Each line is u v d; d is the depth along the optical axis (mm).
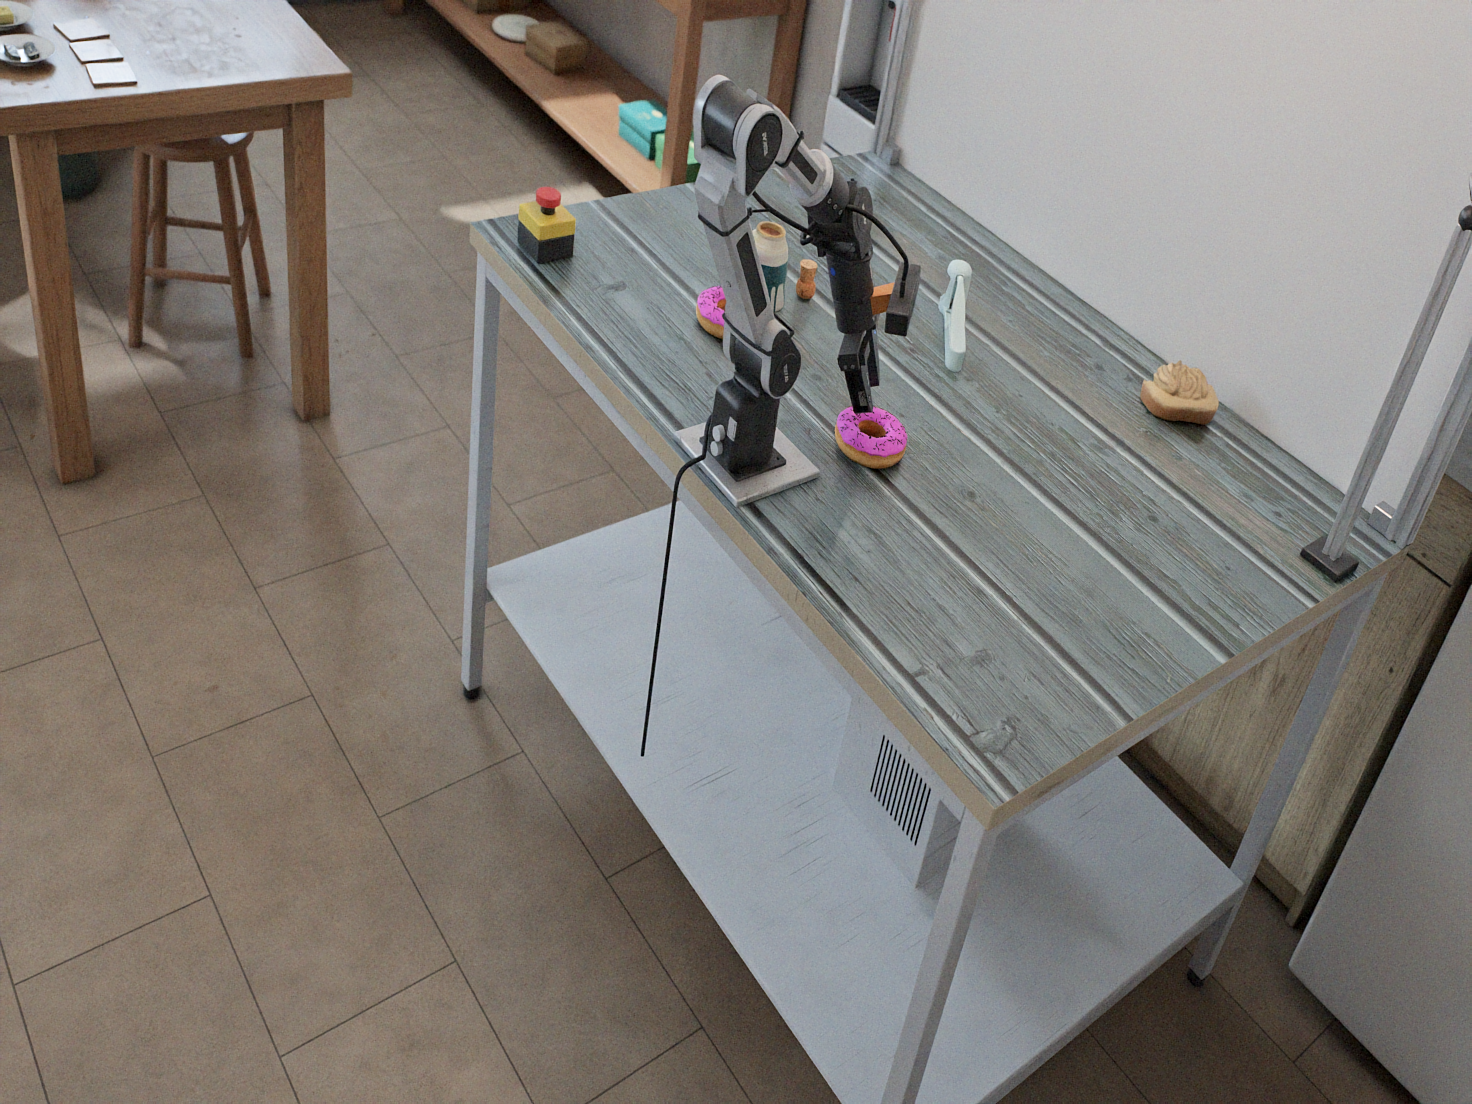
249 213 3312
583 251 2119
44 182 2498
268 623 2610
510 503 3025
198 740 2369
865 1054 1873
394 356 3371
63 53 2556
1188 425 2073
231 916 2125
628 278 2082
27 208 2500
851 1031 1896
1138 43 2140
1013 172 2399
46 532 2679
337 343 3366
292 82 2672
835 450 1836
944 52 2475
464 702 2554
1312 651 2355
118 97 2472
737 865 2075
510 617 2393
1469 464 2054
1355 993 2288
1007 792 1416
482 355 2204
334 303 3500
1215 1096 2222
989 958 2035
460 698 2560
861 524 1720
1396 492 1941
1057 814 2284
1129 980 2064
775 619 2520
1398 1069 2250
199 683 2465
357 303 3521
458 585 2792
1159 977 2383
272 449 3007
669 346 1955
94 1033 1943
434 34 4986
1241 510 1919
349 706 2493
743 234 1538
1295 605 1770
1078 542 1783
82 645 2480
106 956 2035
